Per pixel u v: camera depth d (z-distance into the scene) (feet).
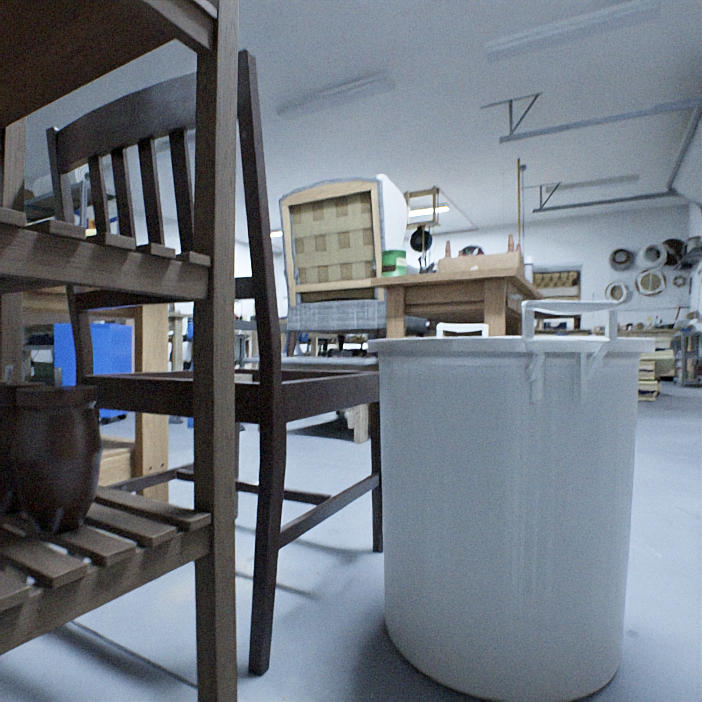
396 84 13.786
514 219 28.039
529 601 1.944
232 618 1.823
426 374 2.123
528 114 15.450
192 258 1.647
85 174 12.490
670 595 2.886
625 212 25.874
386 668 2.251
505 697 1.973
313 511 2.707
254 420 2.330
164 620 2.643
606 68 12.729
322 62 12.707
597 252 26.600
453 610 2.062
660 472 5.920
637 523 4.154
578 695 1.982
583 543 1.954
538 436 1.919
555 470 1.922
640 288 25.385
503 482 1.951
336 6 10.541
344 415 11.412
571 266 27.284
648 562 3.365
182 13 1.612
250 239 2.219
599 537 1.983
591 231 26.746
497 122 16.054
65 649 2.343
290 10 10.667
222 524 1.778
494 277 6.638
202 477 1.770
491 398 1.957
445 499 2.072
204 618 1.772
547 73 13.071
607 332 1.803
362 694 2.071
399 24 11.147
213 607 1.747
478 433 1.983
